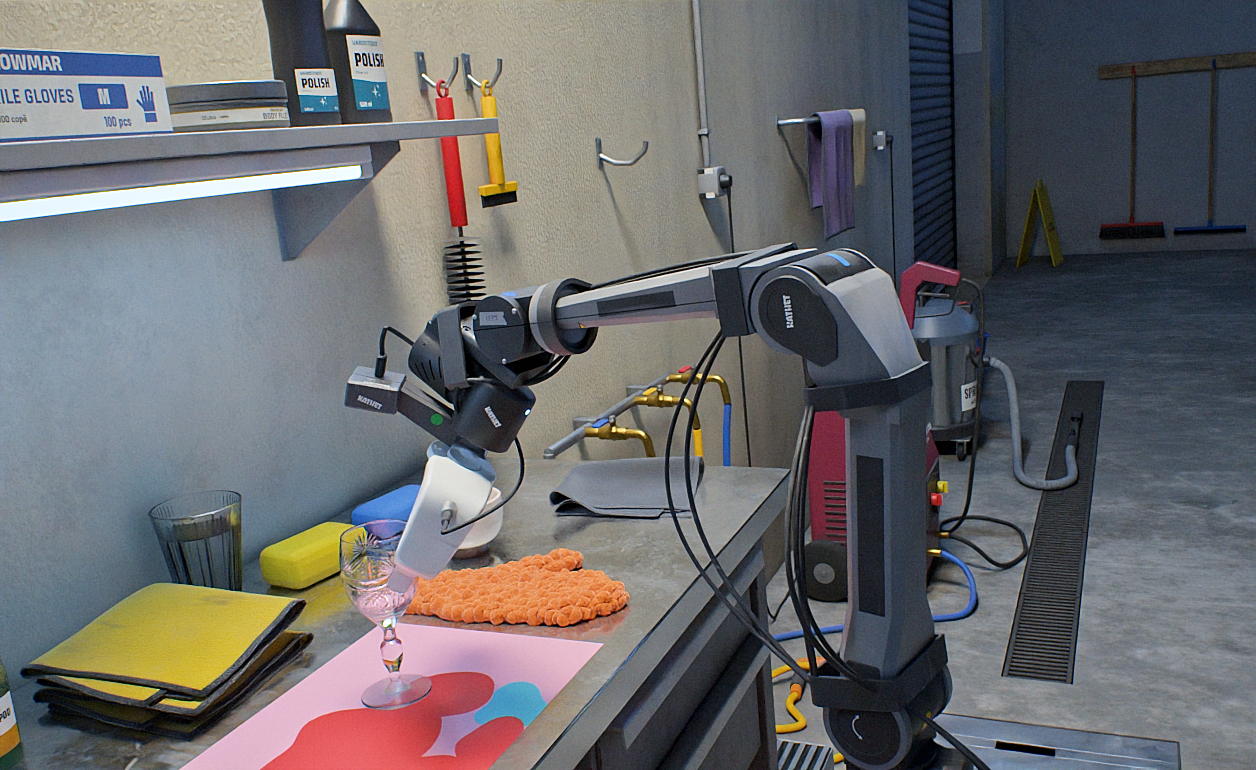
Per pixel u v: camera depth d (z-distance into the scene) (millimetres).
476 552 1350
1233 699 2583
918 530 771
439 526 896
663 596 1191
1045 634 2959
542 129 2088
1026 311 7216
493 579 1218
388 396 942
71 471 1176
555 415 2139
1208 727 2481
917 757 799
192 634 1088
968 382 4373
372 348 1626
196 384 1328
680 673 1242
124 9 1235
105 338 1213
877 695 761
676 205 2702
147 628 1104
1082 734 2497
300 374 1489
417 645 1128
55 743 1004
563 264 2166
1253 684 2638
